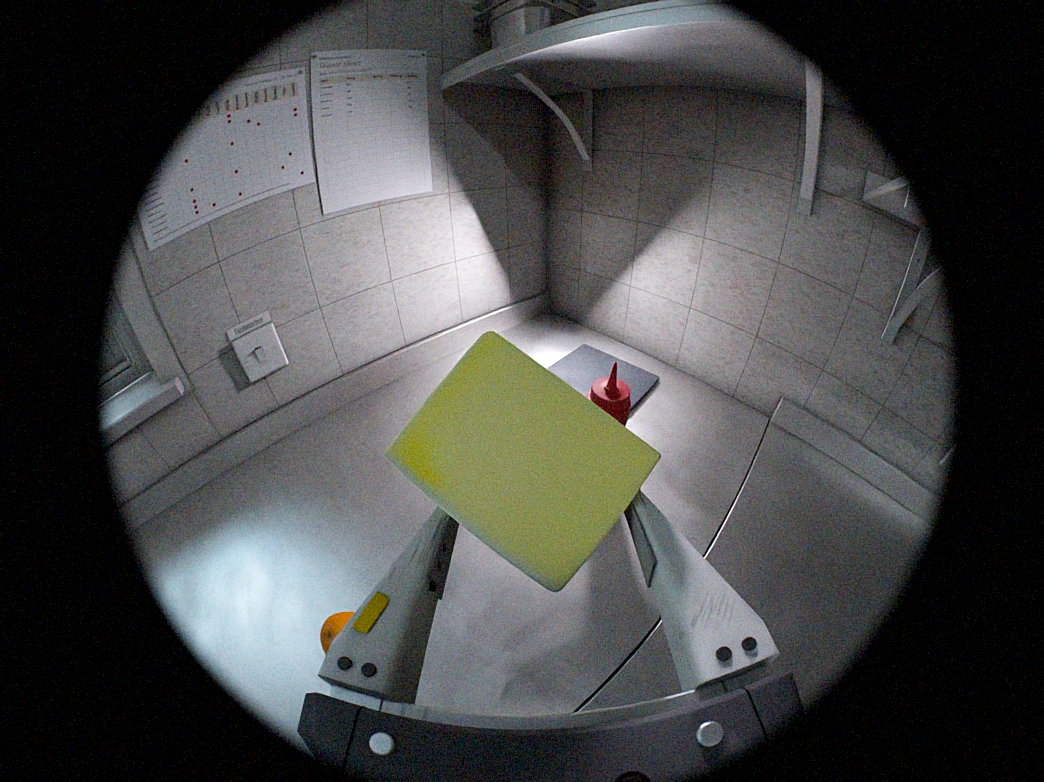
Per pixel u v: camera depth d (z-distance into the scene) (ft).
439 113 1.480
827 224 1.047
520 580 1.120
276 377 1.567
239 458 1.483
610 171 1.892
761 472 1.453
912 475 0.972
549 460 0.392
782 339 1.544
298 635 0.810
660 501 1.387
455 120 1.573
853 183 0.820
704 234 1.652
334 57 0.871
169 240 0.779
